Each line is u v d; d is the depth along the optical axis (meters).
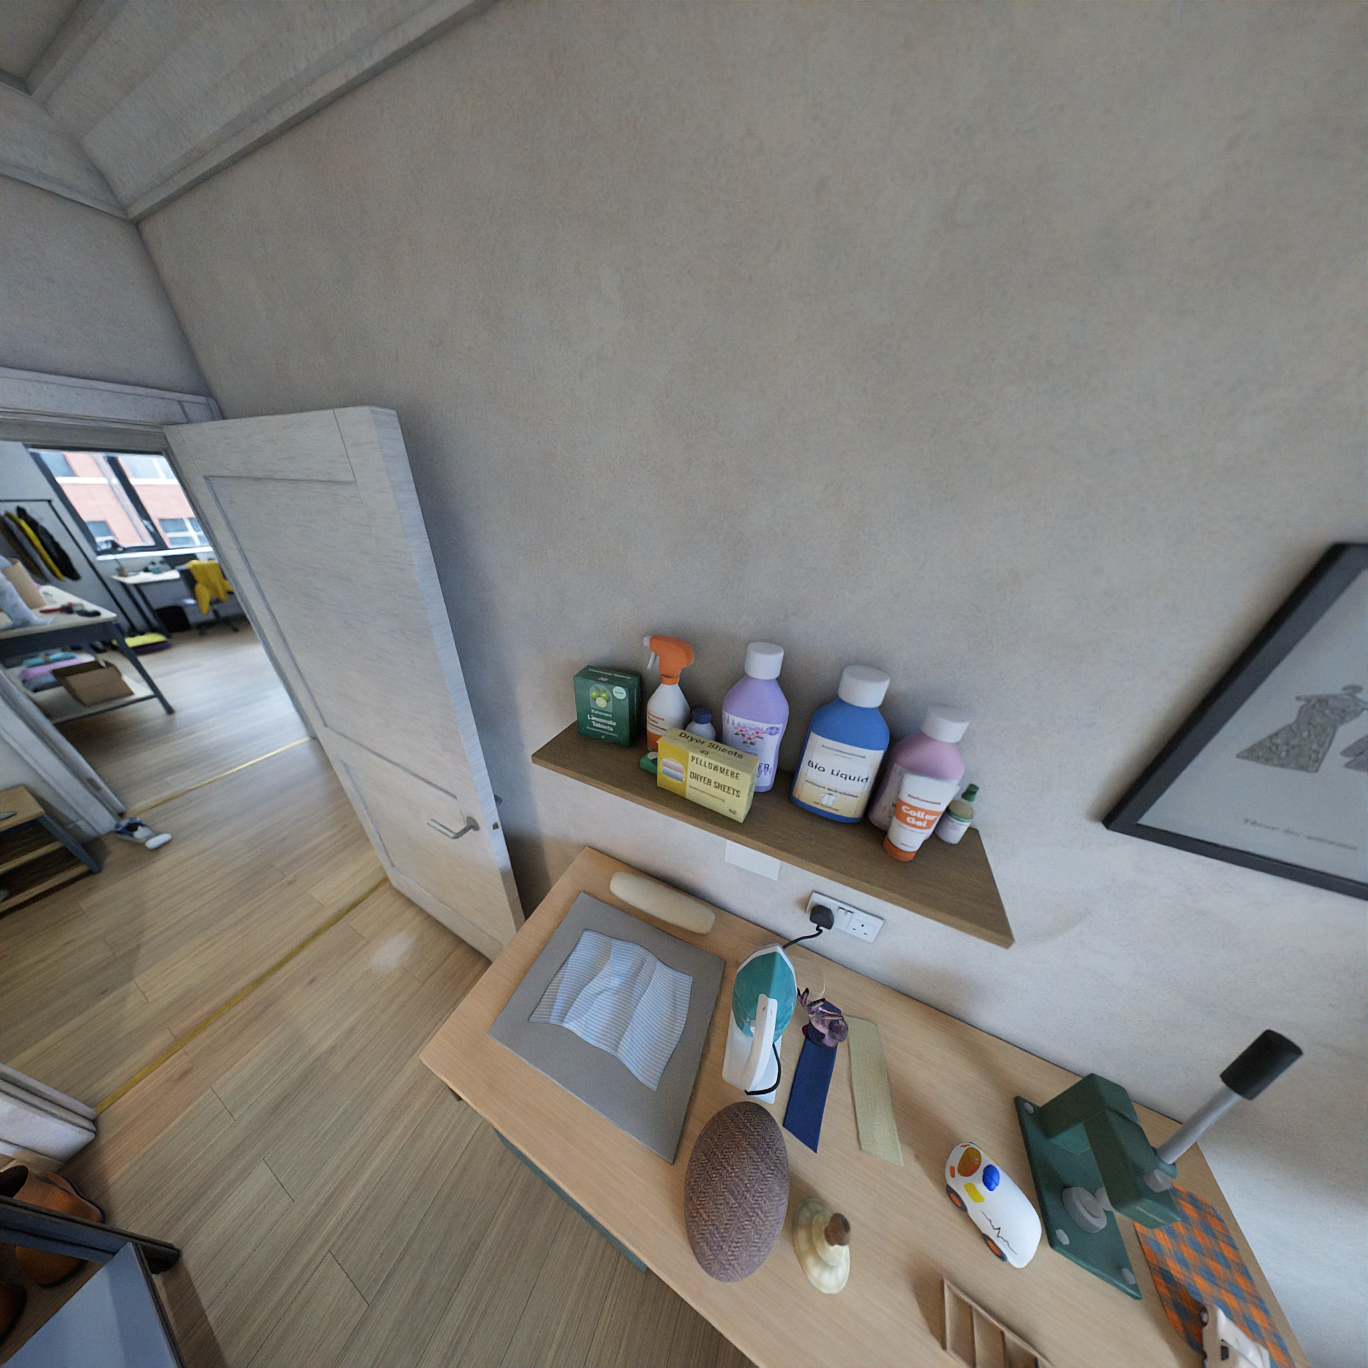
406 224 0.628
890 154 0.385
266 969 1.606
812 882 0.849
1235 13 0.288
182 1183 1.117
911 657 0.571
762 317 0.481
